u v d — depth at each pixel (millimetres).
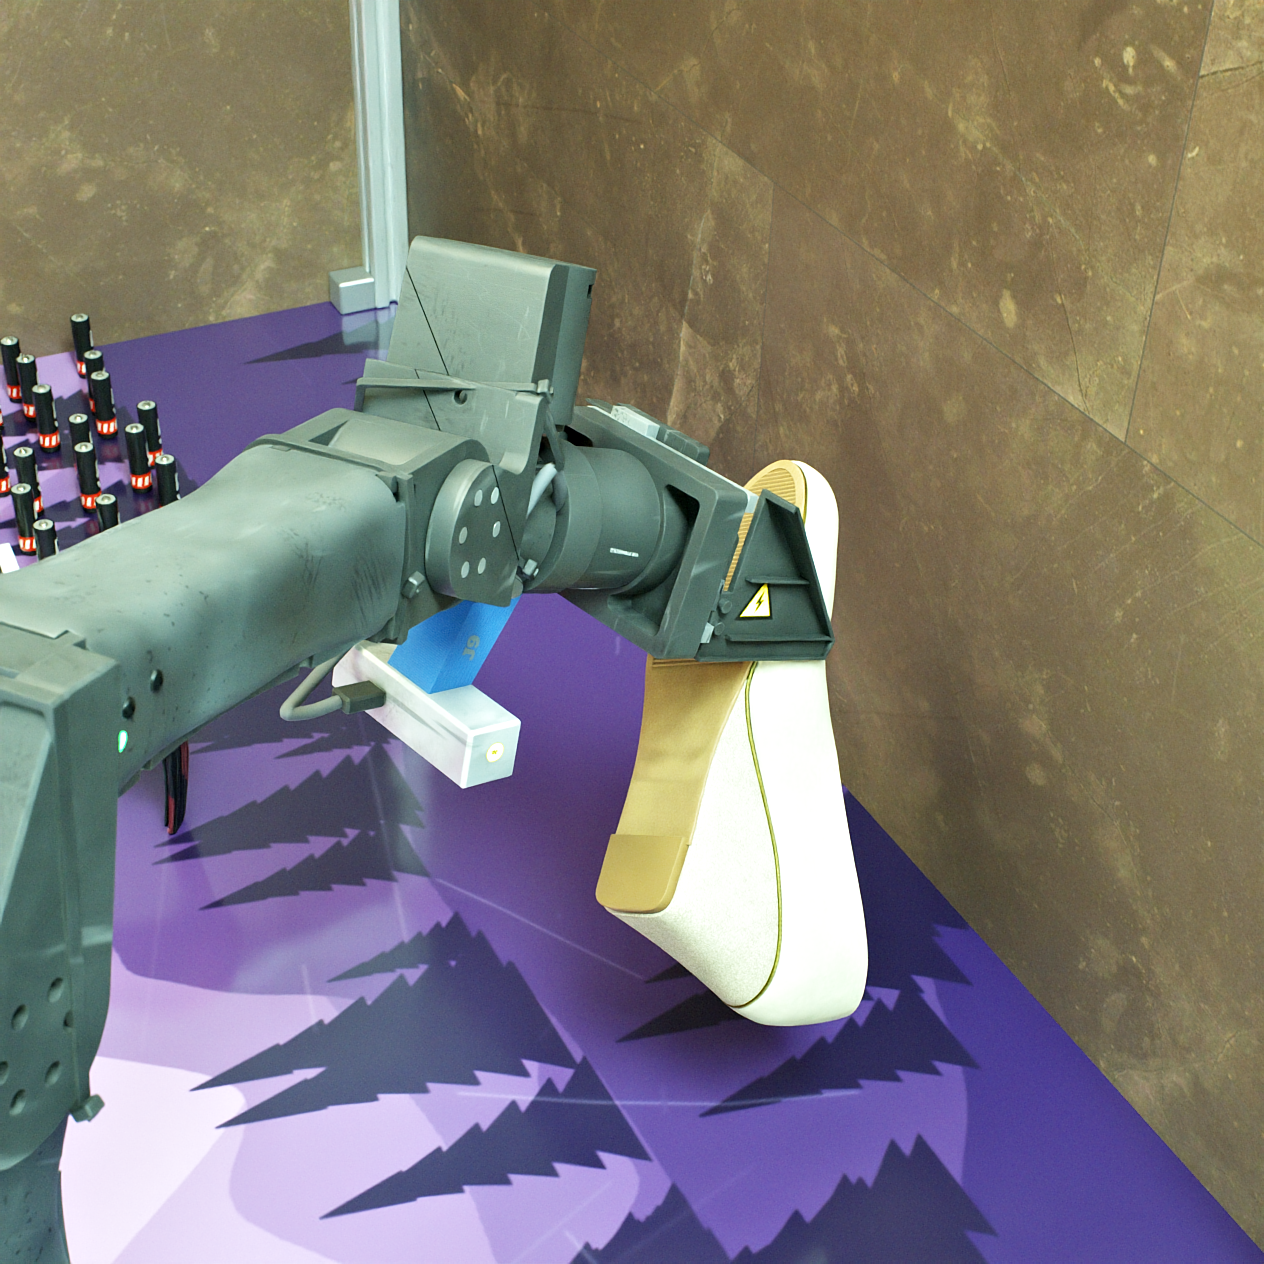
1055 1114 977
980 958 1060
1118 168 819
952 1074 995
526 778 1168
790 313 1090
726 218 1128
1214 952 892
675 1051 1003
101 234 1525
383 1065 990
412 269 720
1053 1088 990
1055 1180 944
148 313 1577
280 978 1036
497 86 1374
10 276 1510
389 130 1558
